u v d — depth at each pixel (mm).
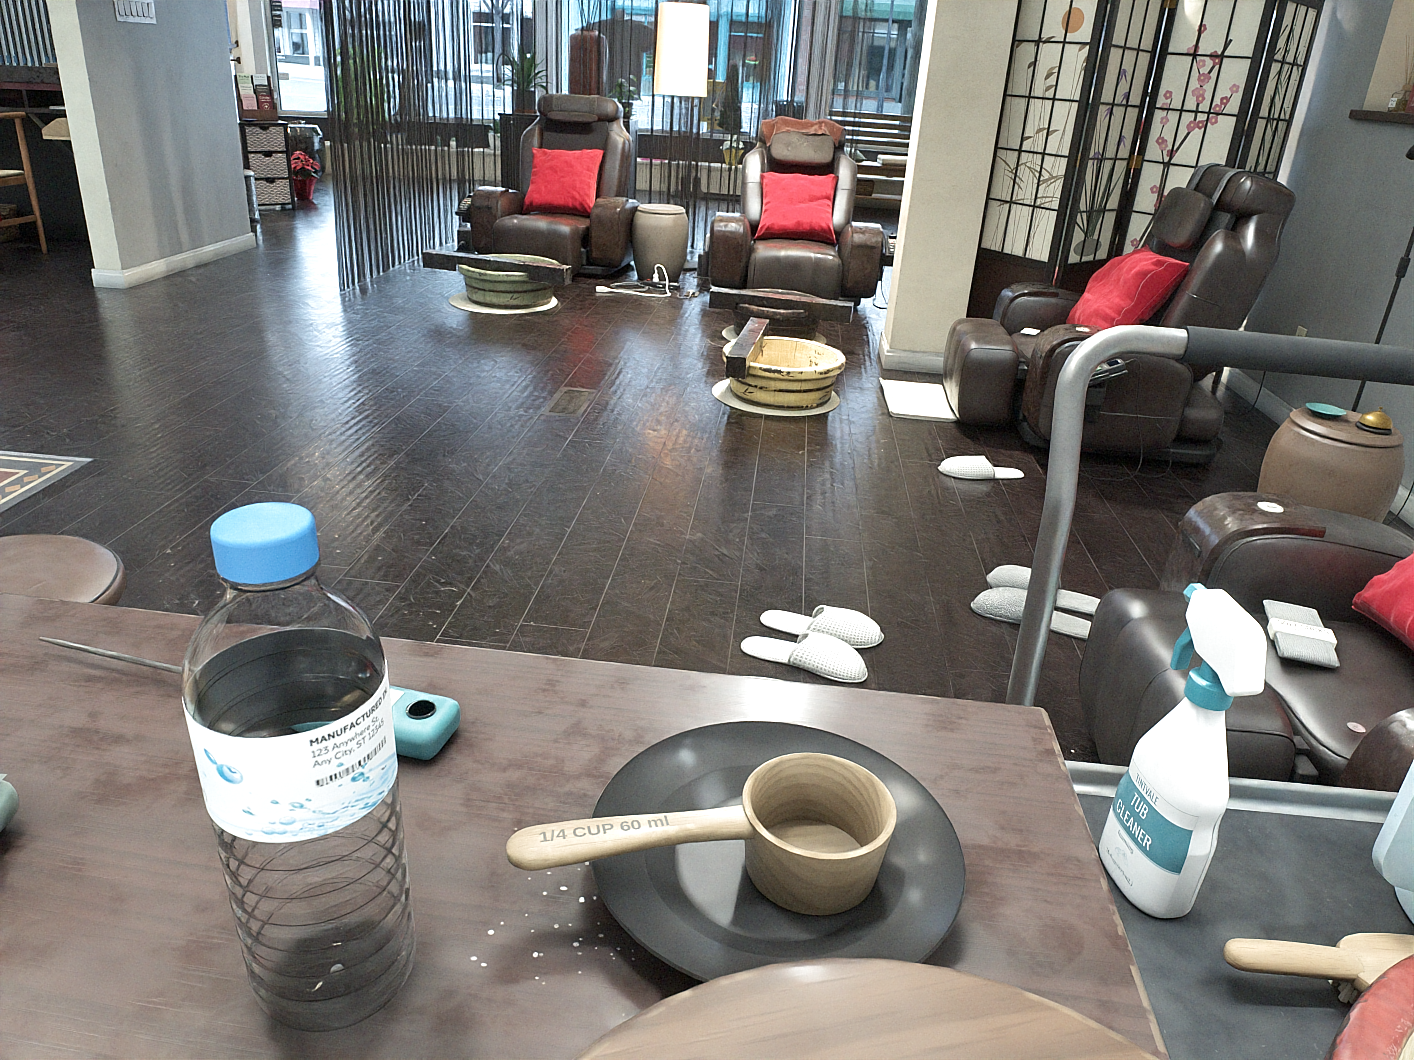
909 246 3876
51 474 2610
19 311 4143
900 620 2186
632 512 2624
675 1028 171
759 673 1960
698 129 6137
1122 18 3468
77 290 4538
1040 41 3628
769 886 363
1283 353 783
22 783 403
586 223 5416
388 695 284
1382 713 1423
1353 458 2358
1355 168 3357
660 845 351
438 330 4215
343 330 4130
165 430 2964
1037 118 3719
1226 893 787
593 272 5394
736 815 362
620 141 5527
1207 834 723
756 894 371
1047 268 3823
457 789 420
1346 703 1446
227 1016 312
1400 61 3258
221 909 352
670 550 2432
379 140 4984
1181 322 3067
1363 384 2839
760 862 362
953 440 3315
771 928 356
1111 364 2939
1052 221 3769
